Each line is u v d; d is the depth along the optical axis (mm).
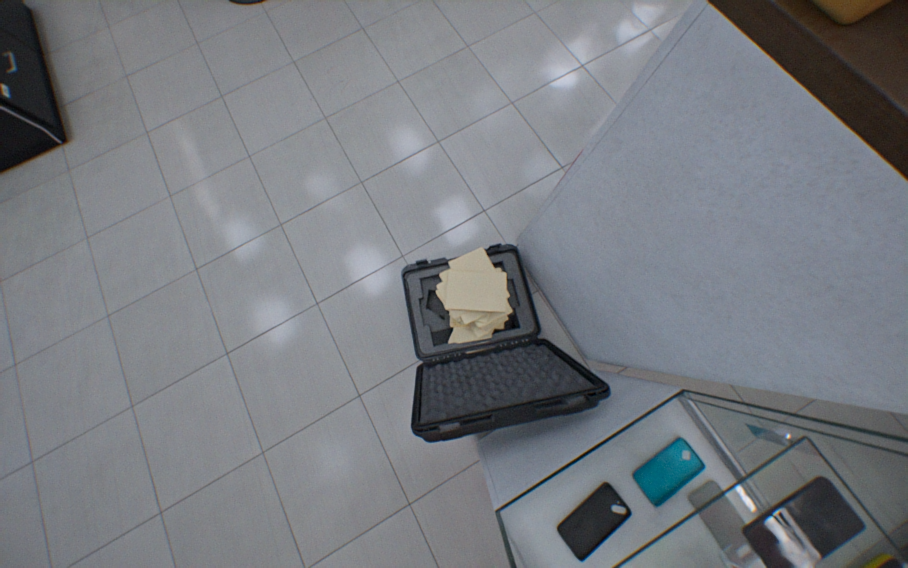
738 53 309
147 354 1182
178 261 1271
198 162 1387
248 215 1307
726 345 506
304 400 1111
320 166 1348
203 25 1592
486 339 1011
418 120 1381
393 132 1372
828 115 275
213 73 1509
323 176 1335
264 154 1378
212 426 1105
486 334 1007
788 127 303
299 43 1529
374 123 1389
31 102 1321
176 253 1280
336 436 1076
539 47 1447
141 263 1277
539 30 1472
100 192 1373
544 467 649
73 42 1611
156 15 1627
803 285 361
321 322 1178
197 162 1387
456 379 852
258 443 1084
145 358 1179
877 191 272
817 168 299
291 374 1136
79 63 1570
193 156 1396
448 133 1357
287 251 1257
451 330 1113
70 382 1170
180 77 1514
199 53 1546
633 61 1400
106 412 1136
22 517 1063
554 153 1305
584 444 647
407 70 1454
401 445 1059
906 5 261
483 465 811
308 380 1127
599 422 696
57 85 1541
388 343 1146
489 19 1504
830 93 268
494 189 1279
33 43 1507
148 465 1086
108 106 1492
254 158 1376
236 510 1035
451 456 1043
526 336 1003
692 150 397
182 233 1302
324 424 1088
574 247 782
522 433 864
